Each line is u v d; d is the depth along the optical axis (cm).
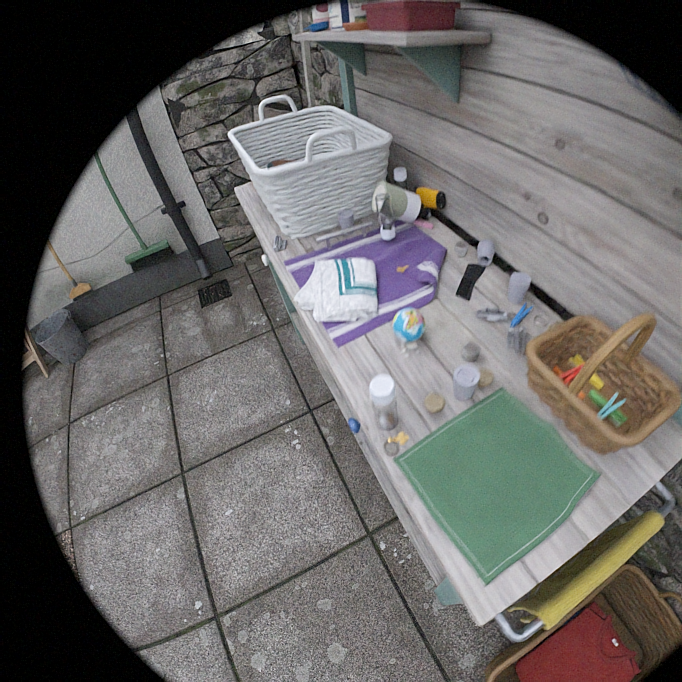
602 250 54.9
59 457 138.1
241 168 180.7
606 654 85.0
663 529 77.4
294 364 166.4
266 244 87.8
